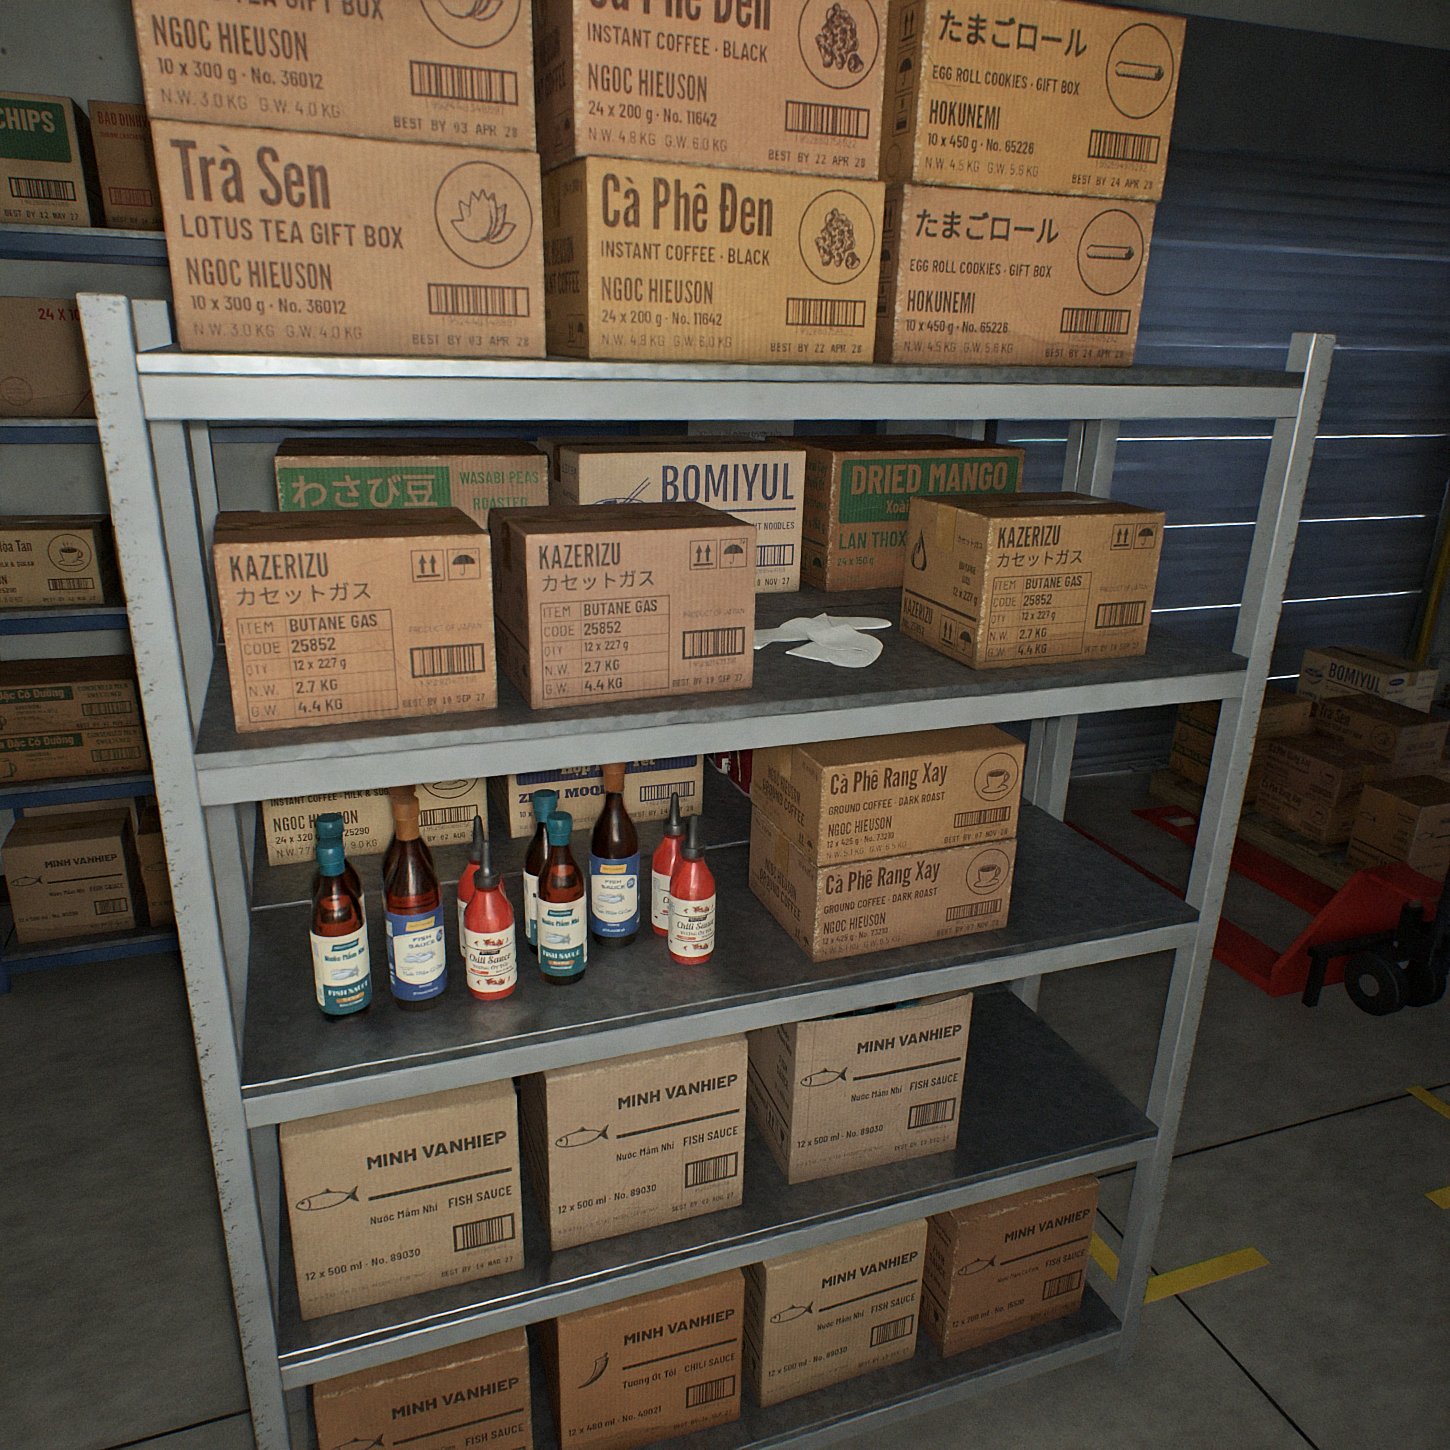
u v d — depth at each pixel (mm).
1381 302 4795
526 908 1597
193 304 1084
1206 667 1631
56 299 2755
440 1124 1489
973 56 1280
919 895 1647
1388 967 3213
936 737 1650
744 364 1250
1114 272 1436
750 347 1299
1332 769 4020
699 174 1215
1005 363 1424
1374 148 4330
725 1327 1804
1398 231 4715
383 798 1885
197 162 1049
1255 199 4430
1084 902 1815
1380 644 5418
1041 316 1421
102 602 3004
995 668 1566
